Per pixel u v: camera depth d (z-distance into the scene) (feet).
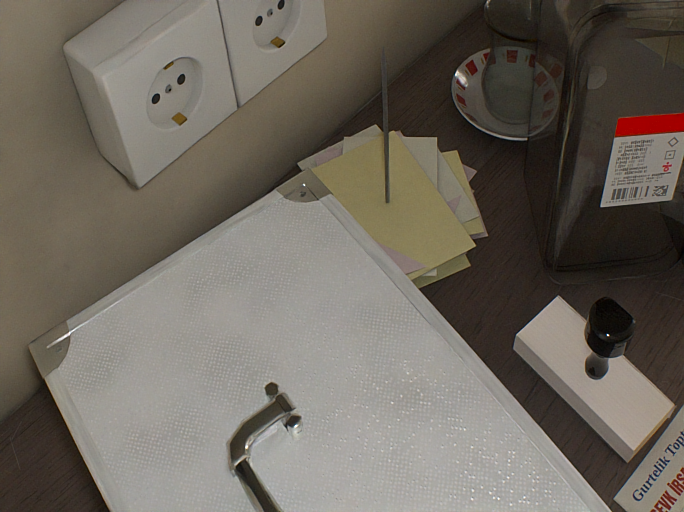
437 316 1.271
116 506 1.178
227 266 1.410
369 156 1.932
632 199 1.536
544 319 1.646
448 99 2.160
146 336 1.354
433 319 1.269
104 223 1.749
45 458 1.731
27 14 1.362
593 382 1.538
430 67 2.247
